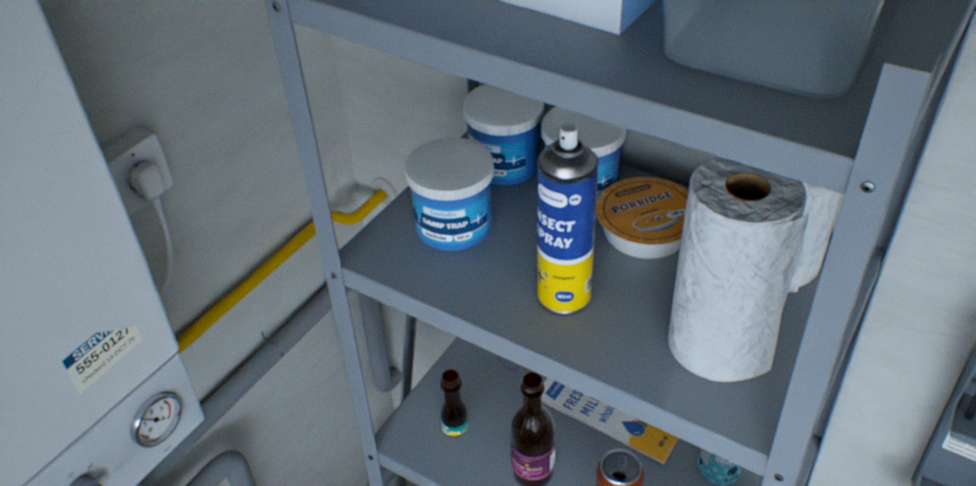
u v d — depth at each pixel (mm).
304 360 1703
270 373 1621
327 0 864
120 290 943
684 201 1145
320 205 1057
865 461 1378
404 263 1123
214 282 1411
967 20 851
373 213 1687
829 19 812
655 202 1145
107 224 900
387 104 1485
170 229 1294
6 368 857
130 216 1223
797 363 798
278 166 1453
